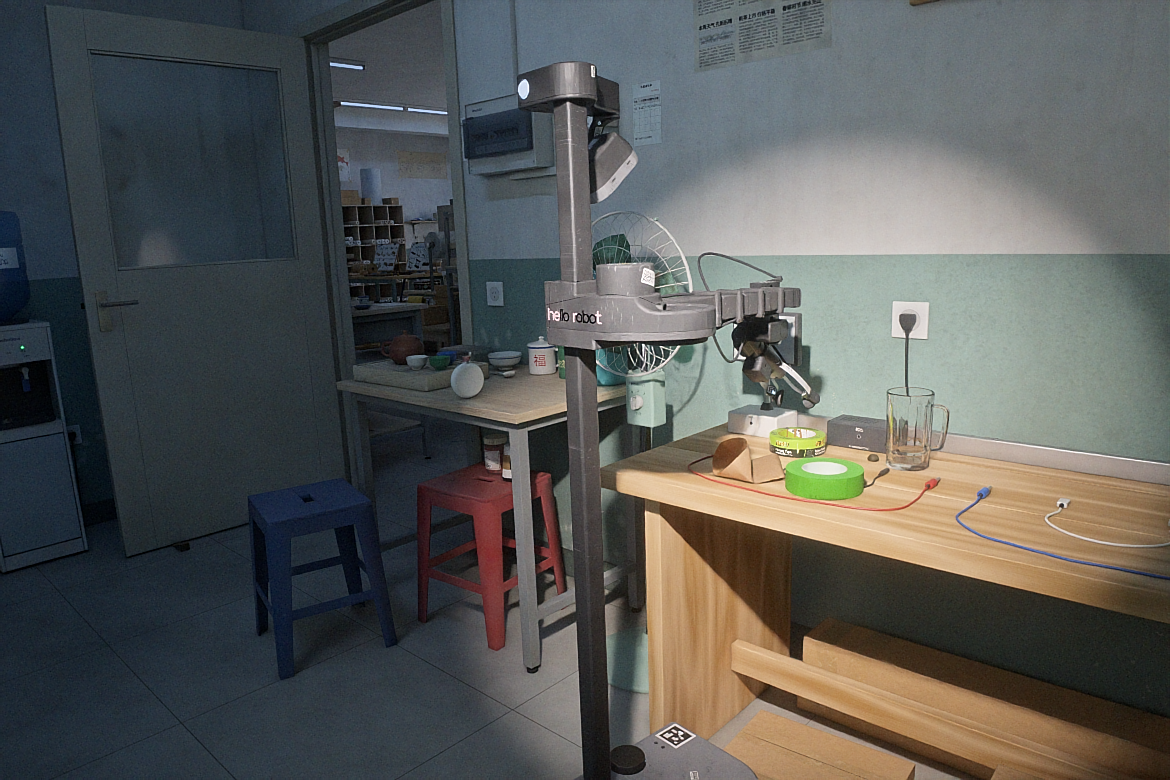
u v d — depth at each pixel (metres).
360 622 2.469
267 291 3.340
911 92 1.709
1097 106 1.475
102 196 2.838
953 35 1.629
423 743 1.852
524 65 2.489
